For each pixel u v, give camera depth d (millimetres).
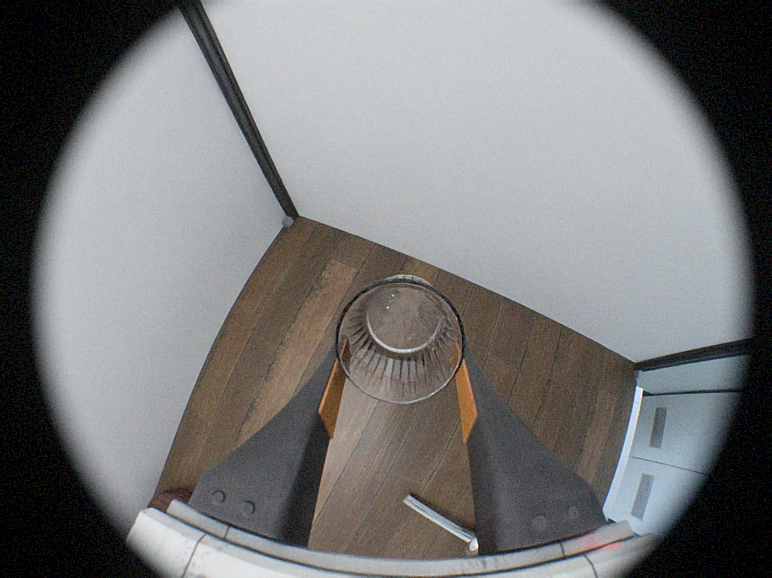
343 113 247
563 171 192
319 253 507
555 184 210
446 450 370
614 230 207
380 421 393
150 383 293
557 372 406
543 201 239
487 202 287
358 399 407
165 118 182
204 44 159
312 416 85
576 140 156
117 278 205
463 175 267
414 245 457
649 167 129
